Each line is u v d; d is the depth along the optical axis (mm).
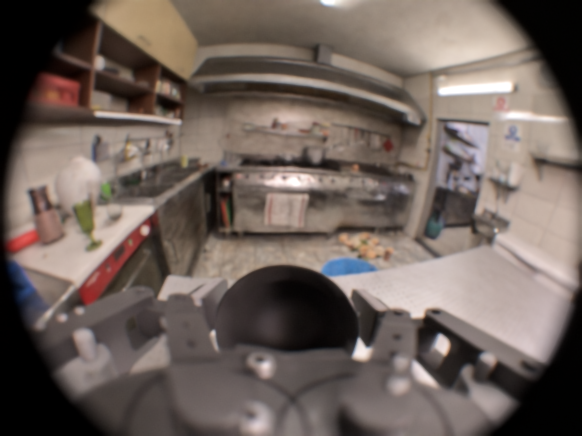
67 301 185
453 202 2975
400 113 2560
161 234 857
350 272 1171
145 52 647
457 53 1040
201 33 1415
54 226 307
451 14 586
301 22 1382
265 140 2562
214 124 2340
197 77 1495
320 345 105
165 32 718
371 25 1206
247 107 2334
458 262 707
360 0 838
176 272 1082
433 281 590
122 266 531
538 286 389
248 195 1952
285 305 130
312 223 2270
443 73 1550
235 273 1704
